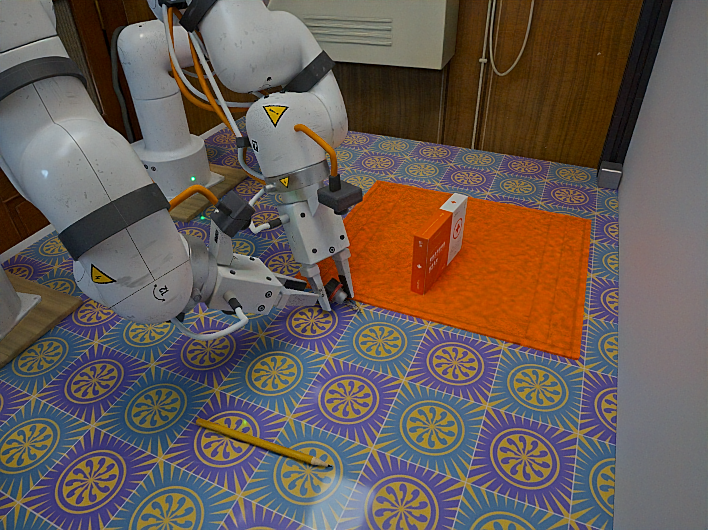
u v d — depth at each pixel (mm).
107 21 1657
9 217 1478
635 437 411
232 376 550
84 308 647
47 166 322
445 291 656
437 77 1382
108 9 1610
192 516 421
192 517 421
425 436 483
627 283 606
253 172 603
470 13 1255
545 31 1217
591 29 1178
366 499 432
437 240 627
